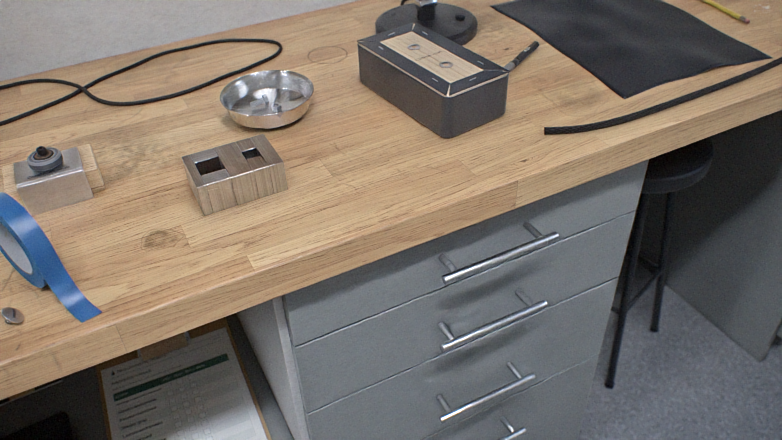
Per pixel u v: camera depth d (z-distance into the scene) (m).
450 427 1.089
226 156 0.768
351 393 0.914
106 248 0.712
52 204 0.763
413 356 0.928
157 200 0.775
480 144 0.842
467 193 0.764
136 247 0.711
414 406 1.002
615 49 1.027
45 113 0.942
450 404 1.048
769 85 0.933
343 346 0.845
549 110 0.901
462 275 0.804
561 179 0.819
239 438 1.024
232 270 0.678
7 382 0.610
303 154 0.838
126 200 0.777
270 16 1.186
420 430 1.050
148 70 1.035
